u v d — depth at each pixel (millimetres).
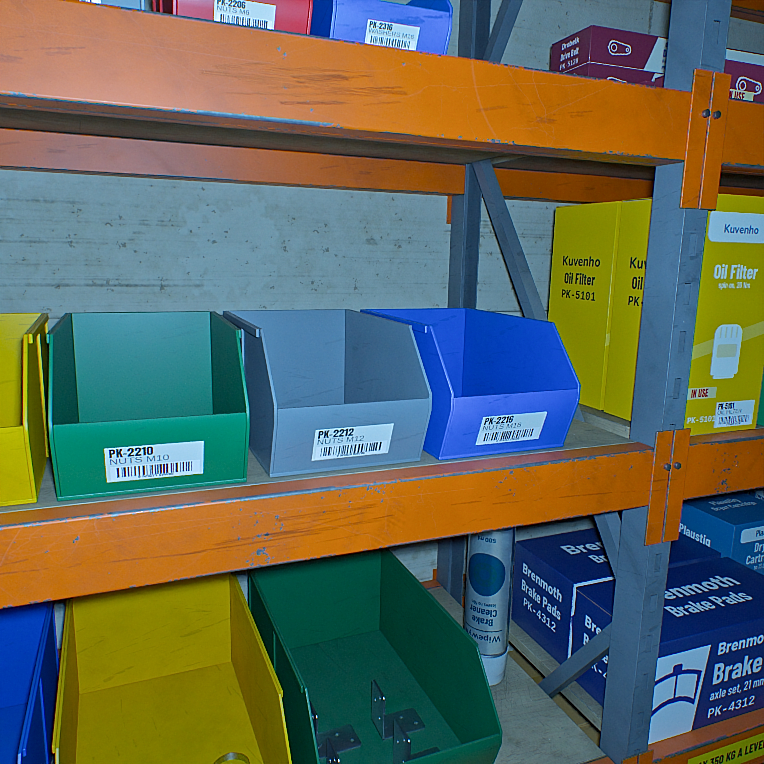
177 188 940
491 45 977
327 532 573
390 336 689
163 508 516
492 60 987
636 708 767
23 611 844
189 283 970
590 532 1116
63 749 639
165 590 906
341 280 1057
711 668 841
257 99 485
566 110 585
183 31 459
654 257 697
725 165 669
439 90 537
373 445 611
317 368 814
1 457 489
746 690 876
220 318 673
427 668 894
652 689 771
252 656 804
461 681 804
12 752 783
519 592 1074
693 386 746
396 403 599
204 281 978
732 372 764
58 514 497
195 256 966
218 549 538
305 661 969
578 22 1132
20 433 487
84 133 844
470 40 1020
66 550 493
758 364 776
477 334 850
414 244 1094
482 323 837
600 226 854
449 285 1126
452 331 873
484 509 632
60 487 517
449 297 1128
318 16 552
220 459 554
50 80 434
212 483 563
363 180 994
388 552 1003
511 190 1092
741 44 1274
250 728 831
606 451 689
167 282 958
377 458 623
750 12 1224
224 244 979
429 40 553
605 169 1077
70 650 788
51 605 834
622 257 818
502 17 947
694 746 824
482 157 974
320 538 572
